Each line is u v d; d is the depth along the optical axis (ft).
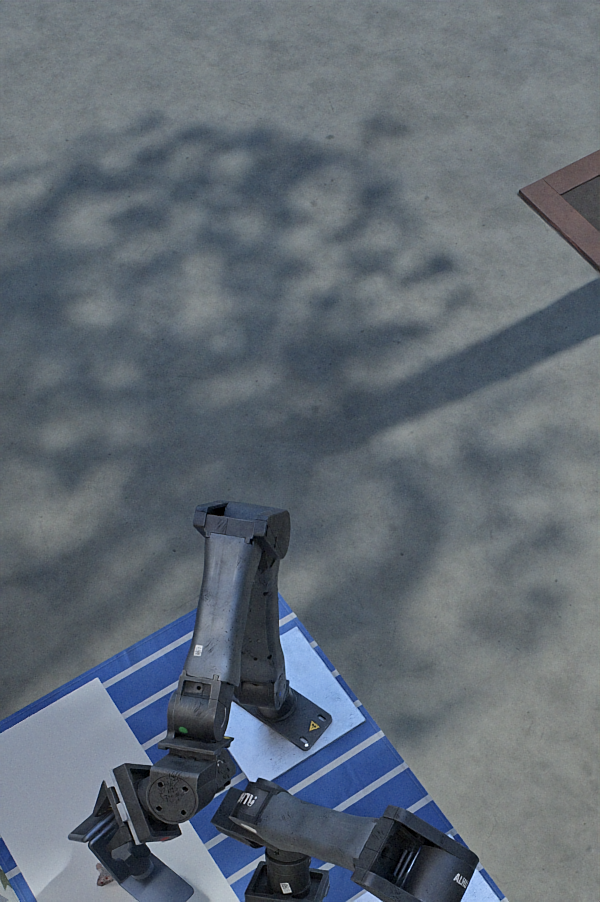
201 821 4.001
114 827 3.300
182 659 4.300
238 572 2.913
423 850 2.614
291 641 4.306
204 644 2.913
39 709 4.196
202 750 2.874
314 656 4.277
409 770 4.100
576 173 9.587
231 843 3.965
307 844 2.689
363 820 2.579
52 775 4.068
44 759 4.096
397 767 4.105
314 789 4.062
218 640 2.912
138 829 3.019
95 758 4.100
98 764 4.089
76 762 4.092
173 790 2.767
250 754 4.088
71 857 3.927
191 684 2.927
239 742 4.110
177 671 4.276
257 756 4.085
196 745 2.914
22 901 3.861
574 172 9.592
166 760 2.842
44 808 4.009
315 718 4.122
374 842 2.494
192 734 2.950
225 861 3.934
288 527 3.226
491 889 3.870
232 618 2.915
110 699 4.210
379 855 2.477
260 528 2.889
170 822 2.801
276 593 3.428
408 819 2.491
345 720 4.155
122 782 3.048
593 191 9.510
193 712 2.894
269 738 4.118
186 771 2.760
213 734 2.925
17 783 4.052
